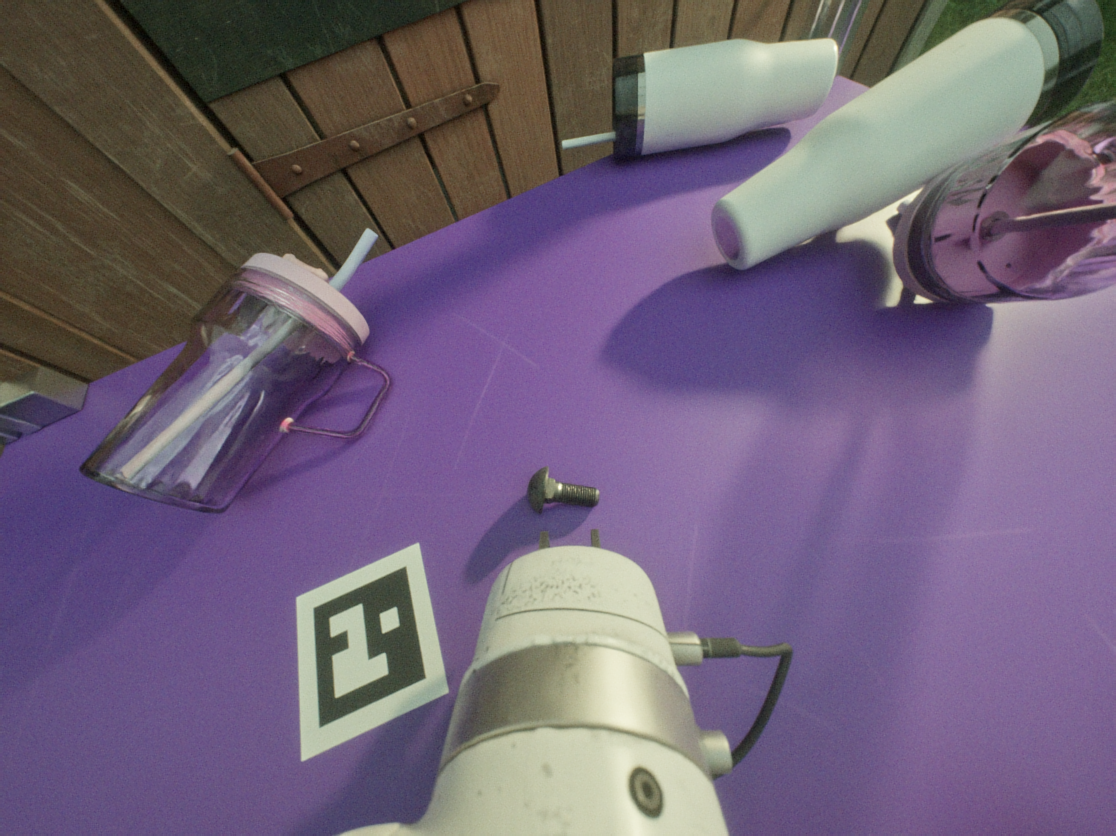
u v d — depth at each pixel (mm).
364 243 304
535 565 147
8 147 403
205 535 274
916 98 221
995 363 238
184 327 624
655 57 337
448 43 474
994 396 229
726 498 226
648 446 250
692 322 292
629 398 269
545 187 409
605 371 284
